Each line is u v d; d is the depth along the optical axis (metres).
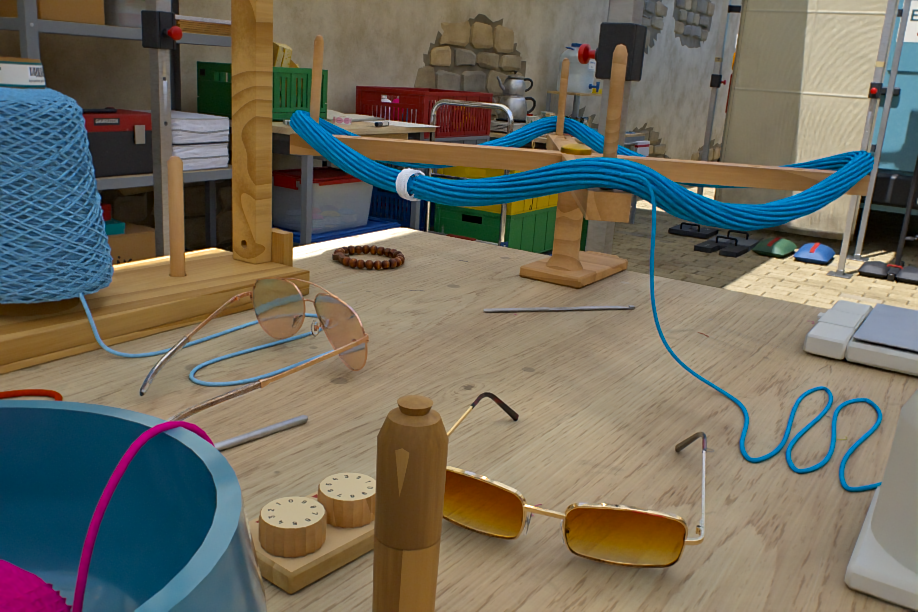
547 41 5.601
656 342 0.688
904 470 0.362
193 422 0.480
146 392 0.518
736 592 0.354
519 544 0.379
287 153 3.174
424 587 0.291
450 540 0.378
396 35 4.285
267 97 0.733
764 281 4.374
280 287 0.606
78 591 0.236
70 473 0.271
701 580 0.361
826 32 4.990
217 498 0.214
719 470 0.465
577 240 0.868
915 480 0.355
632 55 1.218
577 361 0.628
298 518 0.343
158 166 1.951
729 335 0.721
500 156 0.844
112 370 0.549
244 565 0.203
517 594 0.342
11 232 0.544
